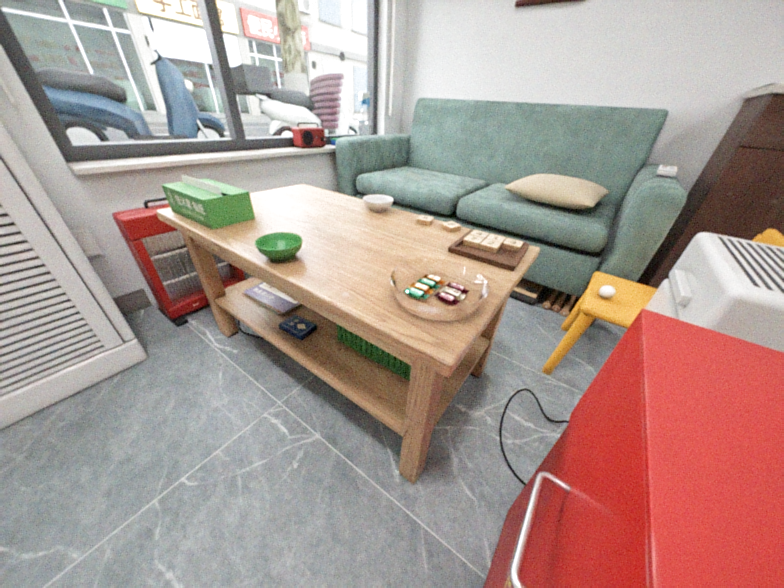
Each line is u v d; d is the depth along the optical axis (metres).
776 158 0.940
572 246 1.066
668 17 1.136
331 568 0.527
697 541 0.135
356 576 0.520
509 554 0.415
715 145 1.208
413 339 0.398
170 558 0.525
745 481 0.159
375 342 0.501
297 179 1.472
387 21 1.566
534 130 1.440
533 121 1.431
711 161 1.186
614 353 0.329
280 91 3.670
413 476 0.626
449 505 0.622
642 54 1.215
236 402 0.801
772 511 0.147
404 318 0.436
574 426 0.359
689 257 0.549
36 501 0.585
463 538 0.575
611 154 1.302
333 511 0.600
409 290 0.474
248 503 0.603
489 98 1.606
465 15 1.507
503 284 0.542
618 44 1.242
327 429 0.750
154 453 0.676
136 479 0.628
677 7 1.113
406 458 0.608
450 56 1.627
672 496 0.150
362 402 0.630
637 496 0.161
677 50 1.158
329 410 0.797
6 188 0.575
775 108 0.900
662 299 0.590
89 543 0.536
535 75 1.448
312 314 0.881
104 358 0.813
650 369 0.228
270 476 0.649
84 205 0.894
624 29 1.214
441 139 1.712
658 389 0.211
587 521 0.208
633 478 0.173
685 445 0.175
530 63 1.439
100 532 0.550
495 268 0.596
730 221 1.060
